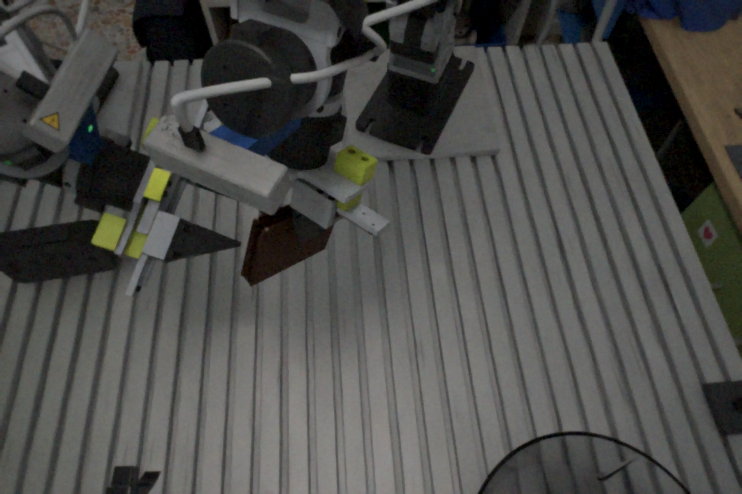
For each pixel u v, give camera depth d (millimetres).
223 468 598
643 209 775
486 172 803
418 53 710
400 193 781
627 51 1341
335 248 734
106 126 814
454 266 724
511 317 690
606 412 644
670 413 633
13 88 384
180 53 1645
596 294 721
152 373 657
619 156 824
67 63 369
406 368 654
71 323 674
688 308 700
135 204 478
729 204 821
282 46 328
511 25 1692
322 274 714
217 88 301
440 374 663
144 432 623
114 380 640
